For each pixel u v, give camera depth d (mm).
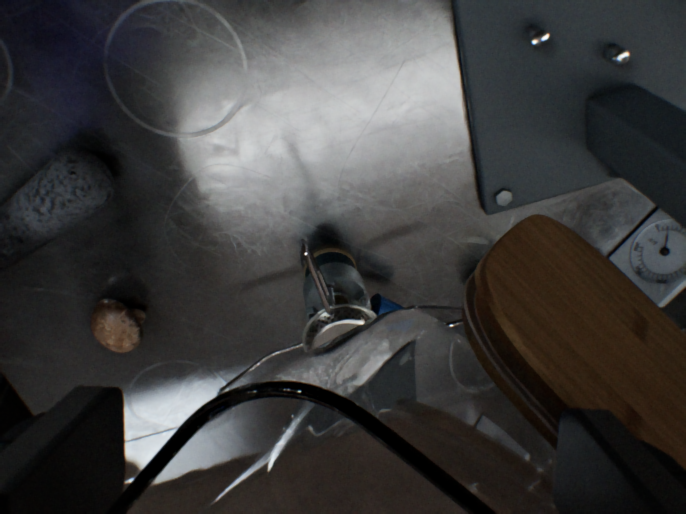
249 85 443
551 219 209
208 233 498
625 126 416
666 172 378
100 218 481
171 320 537
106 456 104
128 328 495
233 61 433
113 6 406
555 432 134
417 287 550
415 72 452
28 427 100
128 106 440
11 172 454
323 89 450
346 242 518
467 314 148
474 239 531
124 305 498
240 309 540
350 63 443
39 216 428
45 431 90
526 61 445
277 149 469
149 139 454
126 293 518
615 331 171
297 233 508
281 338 561
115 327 492
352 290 483
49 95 430
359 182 491
